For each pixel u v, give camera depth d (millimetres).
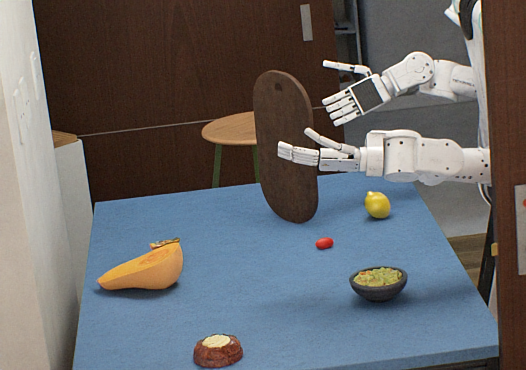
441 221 5405
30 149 3257
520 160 2331
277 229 3350
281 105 3285
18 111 3066
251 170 4980
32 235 3098
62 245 3697
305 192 3307
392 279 2825
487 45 2264
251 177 4989
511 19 2253
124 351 2738
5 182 2969
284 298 2921
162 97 4871
